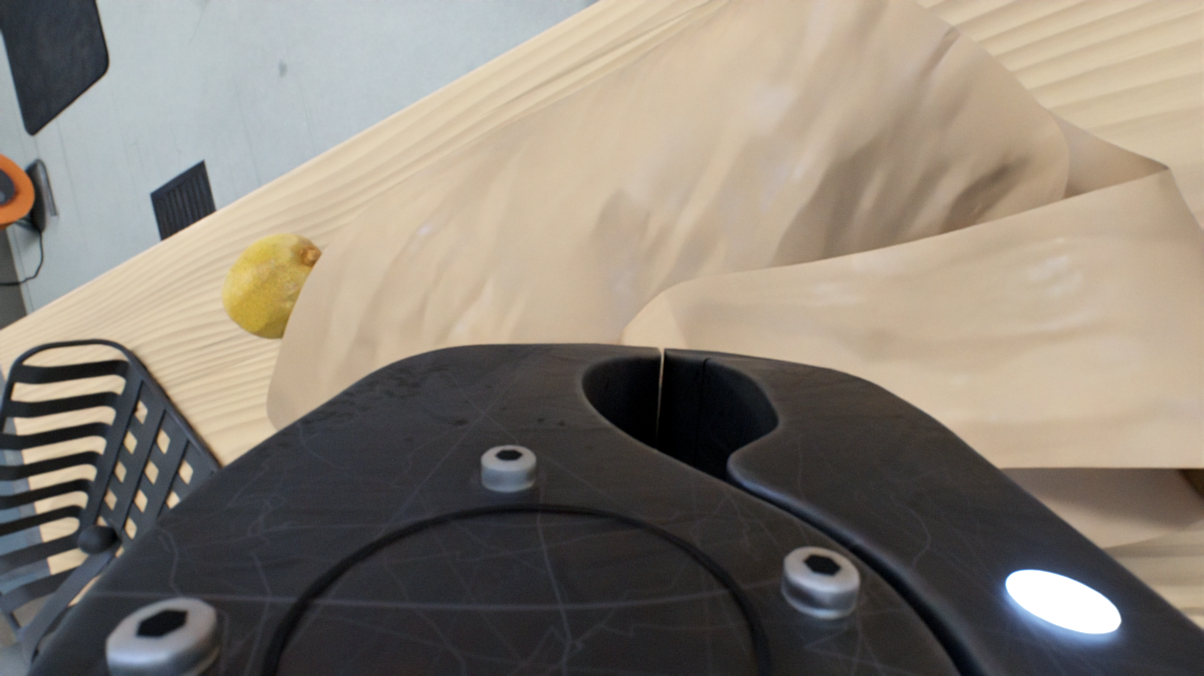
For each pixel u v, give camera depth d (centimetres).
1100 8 18.0
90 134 205.3
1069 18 18.3
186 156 183.3
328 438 5.3
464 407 6.1
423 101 29.5
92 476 47.7
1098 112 18.2
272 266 29.9
